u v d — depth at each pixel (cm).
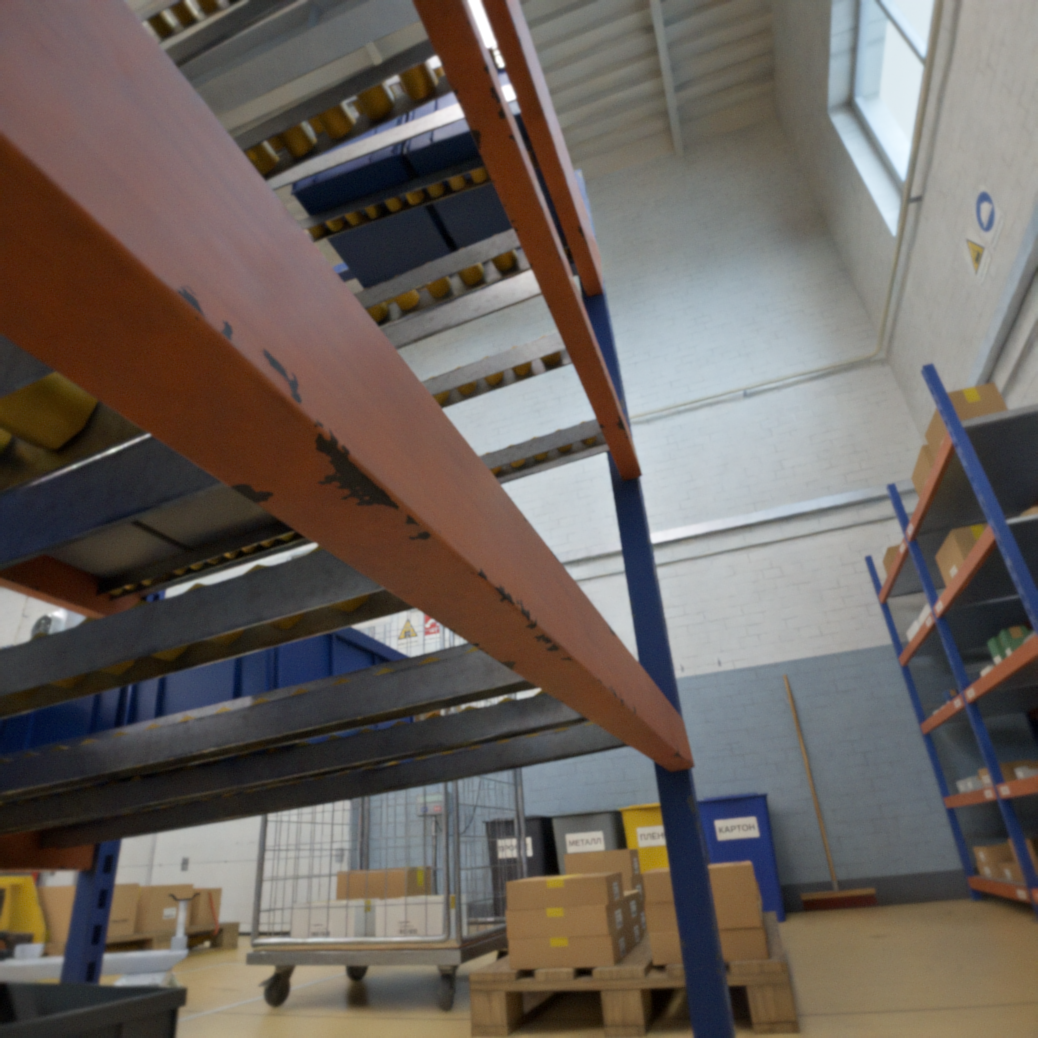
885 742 383.3
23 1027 54.1
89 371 11.0
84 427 17.8
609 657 39.3
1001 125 263.4
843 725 395.1
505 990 162.2
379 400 16.7
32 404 16.4
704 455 505.6
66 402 17.1
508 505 26.4
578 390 574.7
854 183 462.2
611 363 104.3
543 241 56.7
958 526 313.0
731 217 599.1
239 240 12.3
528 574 26.3
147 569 107.8
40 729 71.2
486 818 446.0
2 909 298.8
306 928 223.8
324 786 80.0
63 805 70.1
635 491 93.1
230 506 97.1
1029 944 202.9
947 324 366.1
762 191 599.8
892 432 461.4
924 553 342.2
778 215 581.1
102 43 9.9
